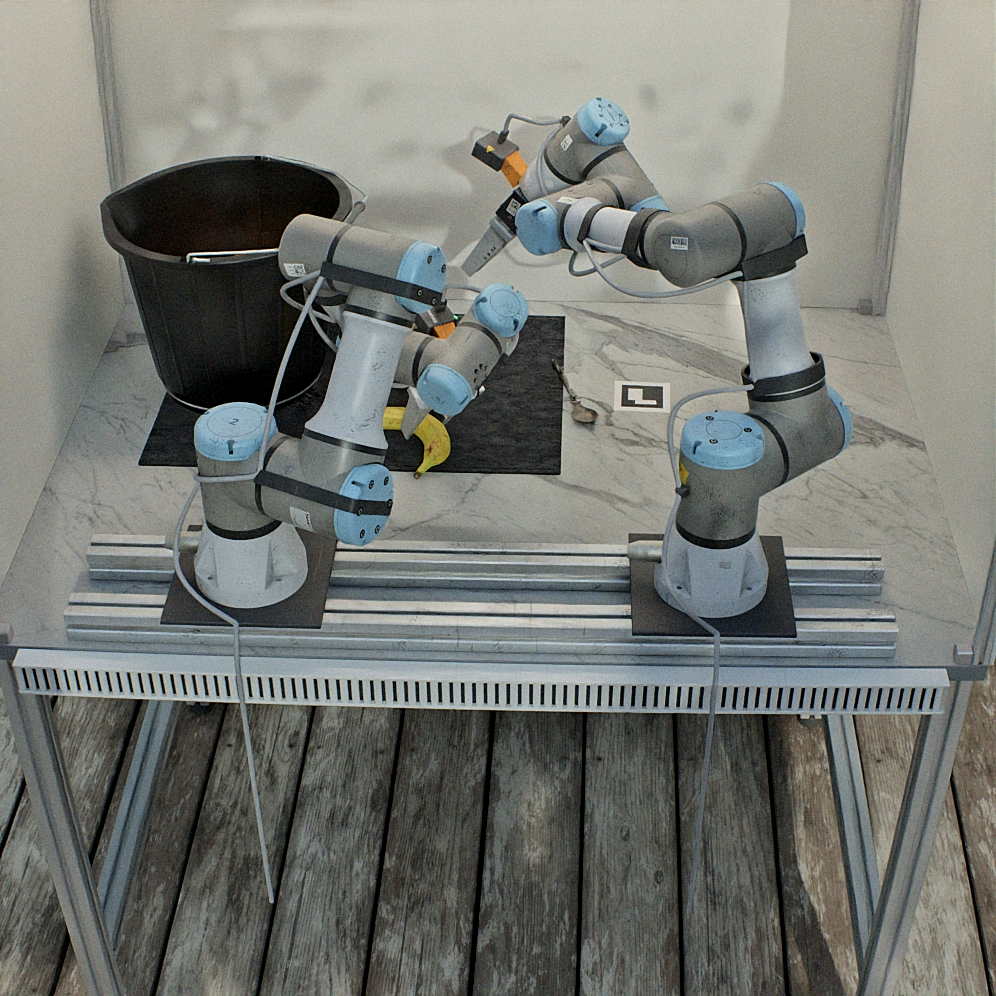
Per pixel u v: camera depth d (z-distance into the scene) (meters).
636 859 2.690
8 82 1.911
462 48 2.284
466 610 1.863
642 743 2.913
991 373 1.849
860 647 1.843
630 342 2.417
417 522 2.064
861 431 2.226
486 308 1.928
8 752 2.888
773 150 2.356
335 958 2.523
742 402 2.285
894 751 2.884
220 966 2.507
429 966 2.511
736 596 1.828
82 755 2.886
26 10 1.958
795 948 2.530
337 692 1.857
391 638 1.861
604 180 1.910
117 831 2.442
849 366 2.364
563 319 2.468
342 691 1.852
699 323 2.462
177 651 1.868
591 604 1.934
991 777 2.824
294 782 2.838
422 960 2.521
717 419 1.787
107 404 2.292
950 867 2.656
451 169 2.396
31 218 2.036
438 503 2.097
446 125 2.355
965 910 2.578
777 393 1.803
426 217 2.443
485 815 2.829
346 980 2.488
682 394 2.302
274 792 2.818
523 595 1.948
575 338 2.427
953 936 2.535
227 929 2.568
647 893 2.630
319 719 2.966
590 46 2.275
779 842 2.717
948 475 2.060
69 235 2.207
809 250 2.448
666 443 2.204
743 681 1.827
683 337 2.429
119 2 2.254
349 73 2.312
